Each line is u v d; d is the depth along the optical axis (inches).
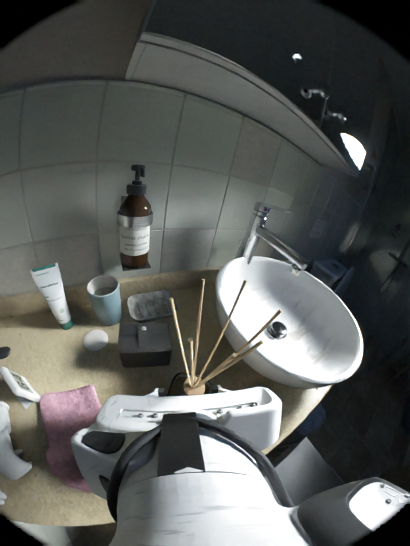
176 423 3.38
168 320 16.45
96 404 8.61
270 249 25.14
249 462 2.44
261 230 15.99
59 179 8.69
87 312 14.85
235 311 17.11
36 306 12.40
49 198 9.05
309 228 27.10
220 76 5.66
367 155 22.80
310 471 9.32
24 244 9.69
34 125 5.25
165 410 5.82
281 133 13.13
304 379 7.90
